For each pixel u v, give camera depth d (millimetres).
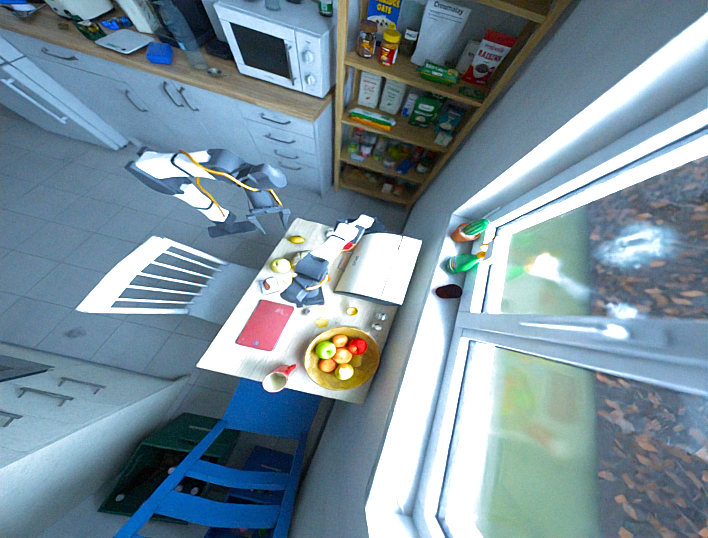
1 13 988
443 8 809
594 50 459
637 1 403
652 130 360
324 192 1852
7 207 1495
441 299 710
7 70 1156
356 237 665
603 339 295
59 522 817
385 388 689
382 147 1571
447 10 813
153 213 1637
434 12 821
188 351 1344
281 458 1184
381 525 458
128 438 998
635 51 354
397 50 897
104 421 812
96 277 1419
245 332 787
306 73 989
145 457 1026
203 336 1387
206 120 1307
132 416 953
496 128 814
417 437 557
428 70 905
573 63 514
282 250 933
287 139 1293
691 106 323
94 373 1070
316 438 1276
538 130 525
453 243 801
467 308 623
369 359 787
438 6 806
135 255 710
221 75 1052
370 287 756
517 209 616
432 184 1545
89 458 825
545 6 697
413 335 671
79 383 965
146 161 477
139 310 801
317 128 1157
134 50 1013
